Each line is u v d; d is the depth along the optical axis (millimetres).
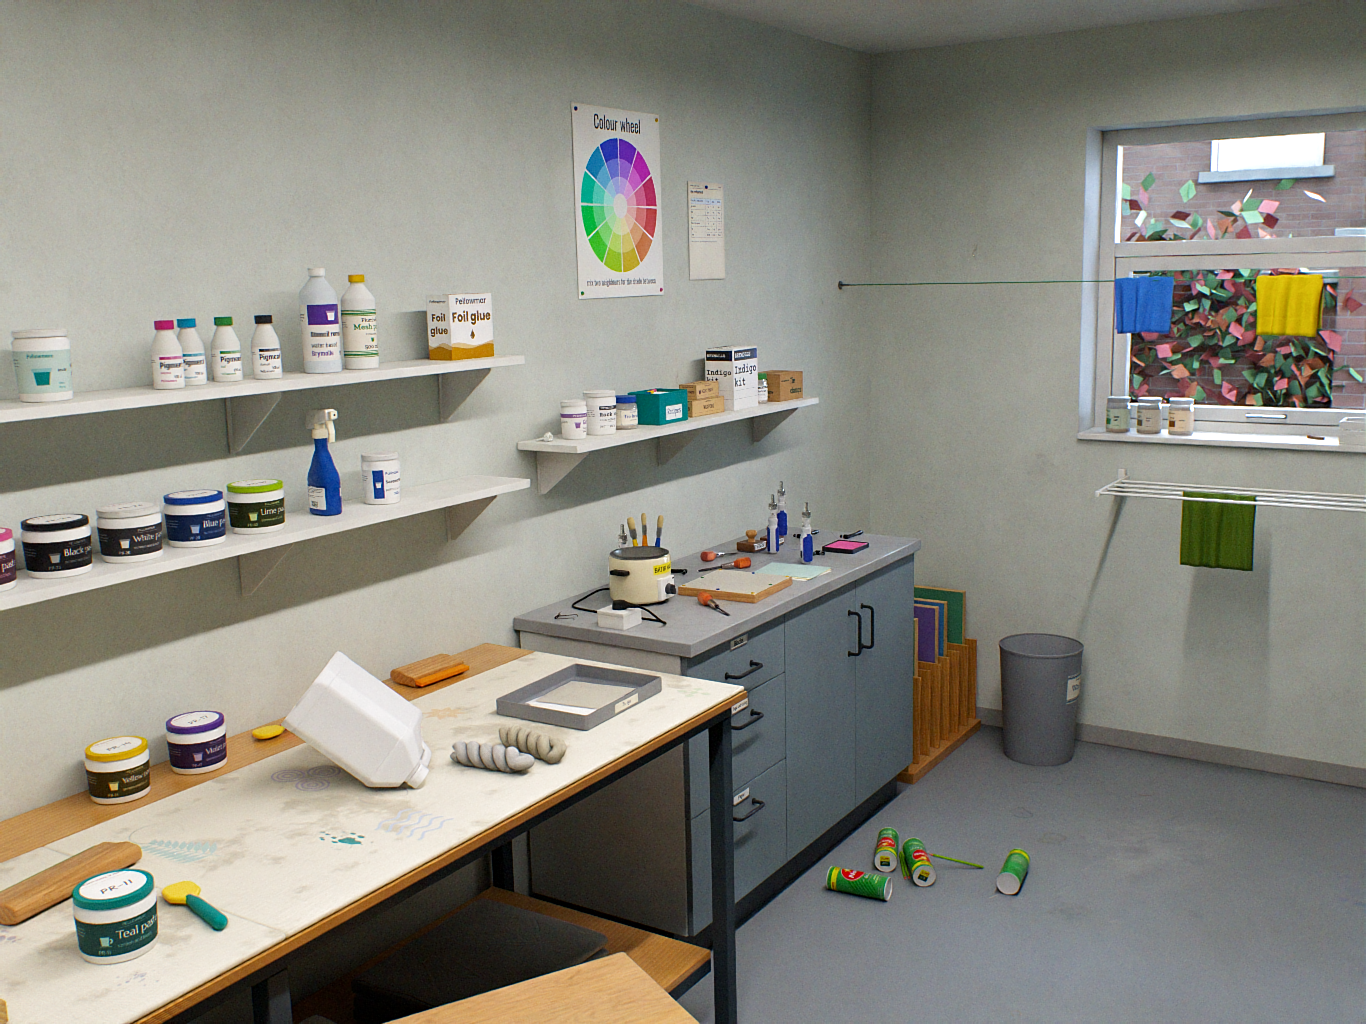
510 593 3533
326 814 2374
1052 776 4734
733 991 3165
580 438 3525
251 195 2739
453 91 3209
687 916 3411
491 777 2529
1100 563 4932
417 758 2463
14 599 2176
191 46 2593
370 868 2153
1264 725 4712
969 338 5062
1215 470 4660
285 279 2828
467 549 3377
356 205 2979
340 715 2429
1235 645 4721
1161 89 4553
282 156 2797
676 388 4131
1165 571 4810
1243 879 3918
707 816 3417
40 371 2243
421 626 3257
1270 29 4345
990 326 5010
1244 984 3354
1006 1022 3212
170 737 2573
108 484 2515
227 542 2571
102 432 2496
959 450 5156
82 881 1915
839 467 5135
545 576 3653
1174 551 4781
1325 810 4388
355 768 2443
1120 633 4935
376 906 2138
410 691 3065
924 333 5155
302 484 2910
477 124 3289
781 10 4182
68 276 2415
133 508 2409
